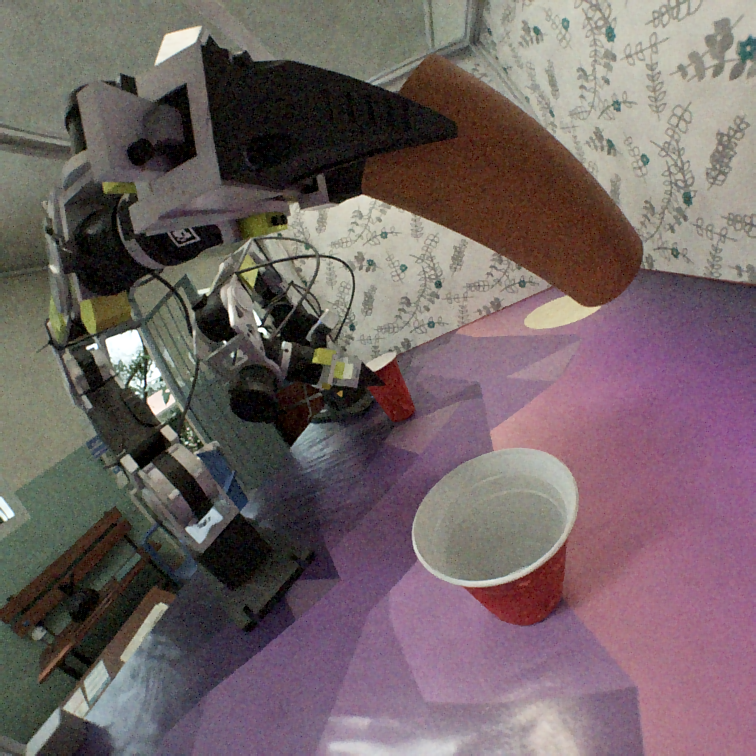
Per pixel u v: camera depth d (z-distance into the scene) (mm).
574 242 93
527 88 462
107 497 1351
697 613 56
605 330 374
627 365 273
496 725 66
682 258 319
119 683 125
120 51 490
